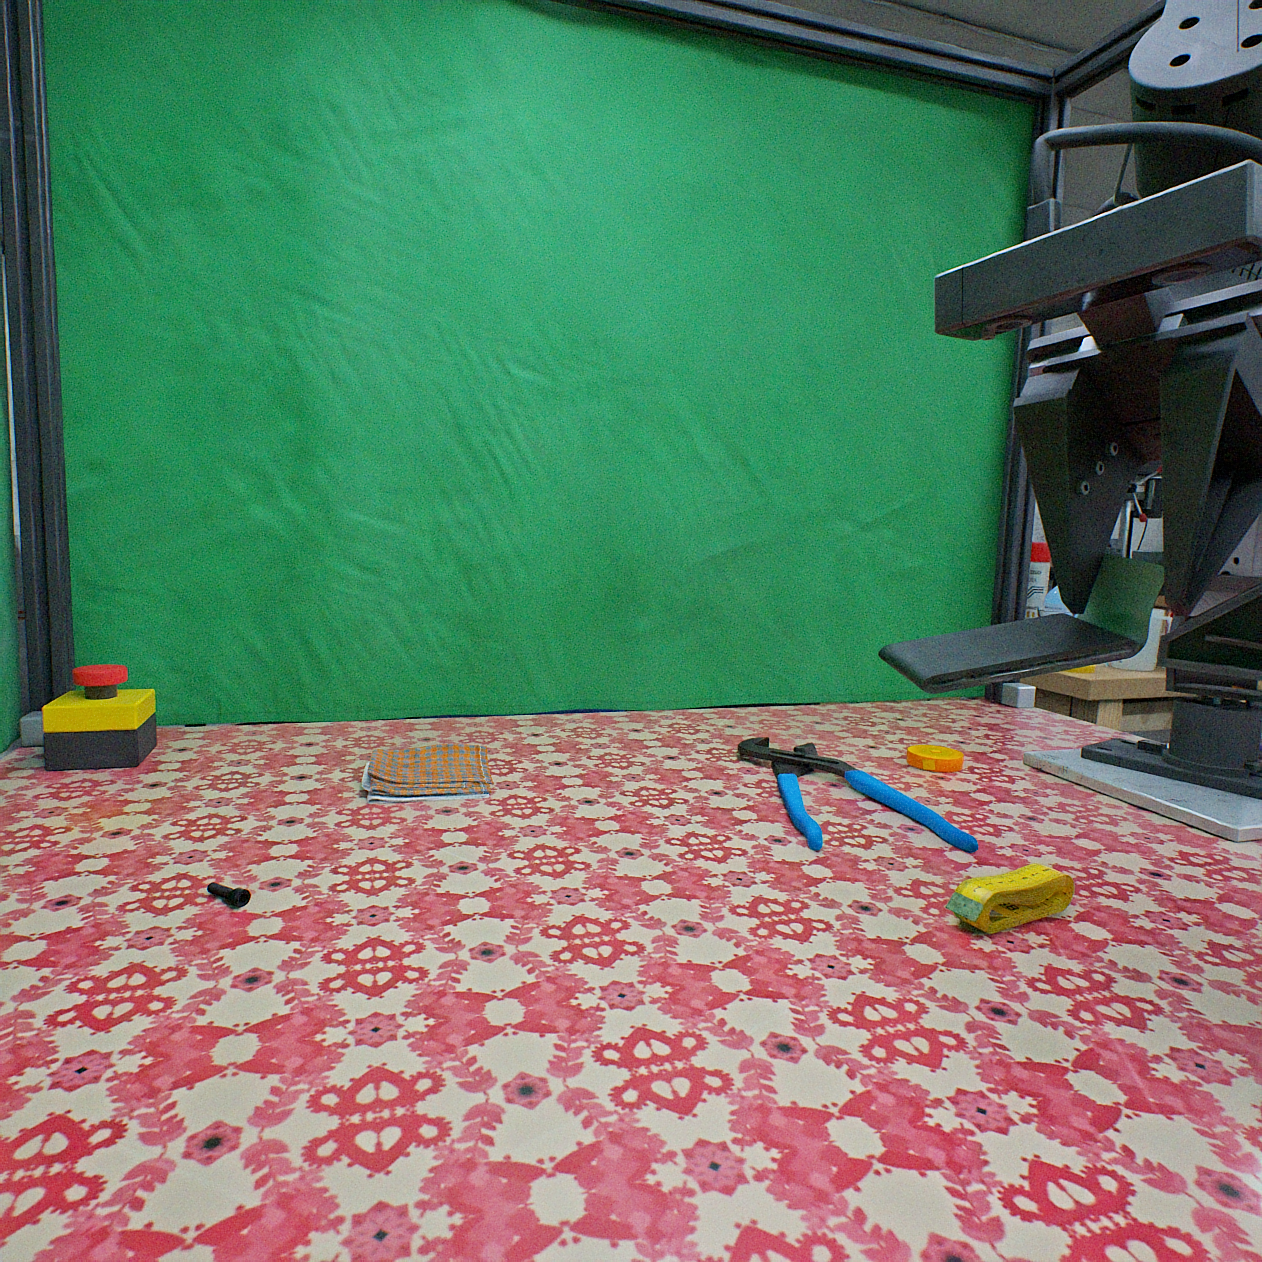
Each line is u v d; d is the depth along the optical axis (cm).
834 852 56.8
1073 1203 27.3
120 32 76.8
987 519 111.2
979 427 109.3
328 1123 29.8
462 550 91.7
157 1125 29.5
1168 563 34.1
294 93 81.0
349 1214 26.0
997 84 99.1
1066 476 37.0
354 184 83.6
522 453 91.9
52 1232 25.0
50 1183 26.8
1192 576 34.9
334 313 84.2
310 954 41.4
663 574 97.8
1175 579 33.9
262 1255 24.4
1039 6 213.4
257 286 82.4
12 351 74.1
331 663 88.2
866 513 105.1
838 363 101.6
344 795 65.3
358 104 82.9
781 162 96.7
